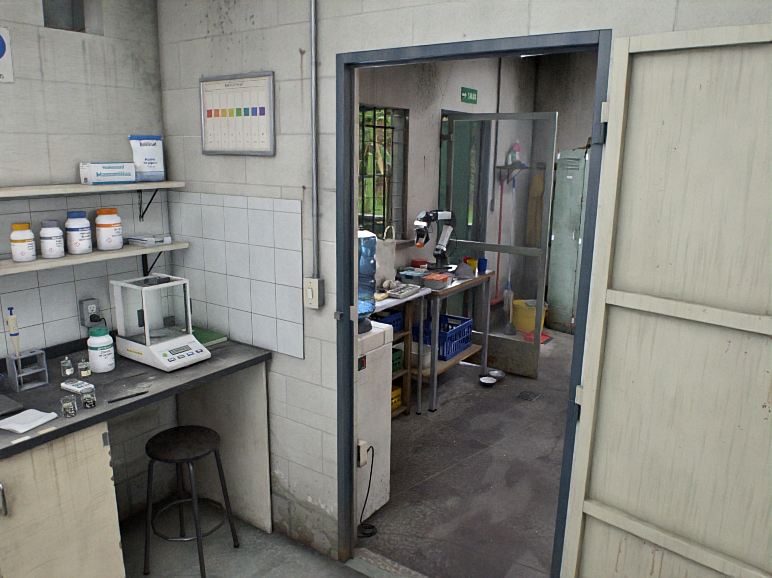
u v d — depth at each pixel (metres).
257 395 2.644
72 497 1.910
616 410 1.721
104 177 2.387
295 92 2.256
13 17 2.141
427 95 4.559
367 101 3.960
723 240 1.451
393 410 3.983
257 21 2.298
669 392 1.603
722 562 1.539
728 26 1.345
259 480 2.749
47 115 2.299
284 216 2.396
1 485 1.685
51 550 1.872
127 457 2.824
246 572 2.517
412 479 3.274
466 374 4.845
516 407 4.226
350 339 2.387
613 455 1.749
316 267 2.330
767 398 1.432
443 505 3.033
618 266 1.652
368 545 2.712
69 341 2.495
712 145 1.435
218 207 2.608
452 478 3.289
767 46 1.319
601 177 1.686
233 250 2.604
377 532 2.807
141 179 2.583
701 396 1.545
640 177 1.571
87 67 2.400
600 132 1.648
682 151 1.486
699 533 1.599
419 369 4.014
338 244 2.275
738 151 1.396
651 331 1.614
